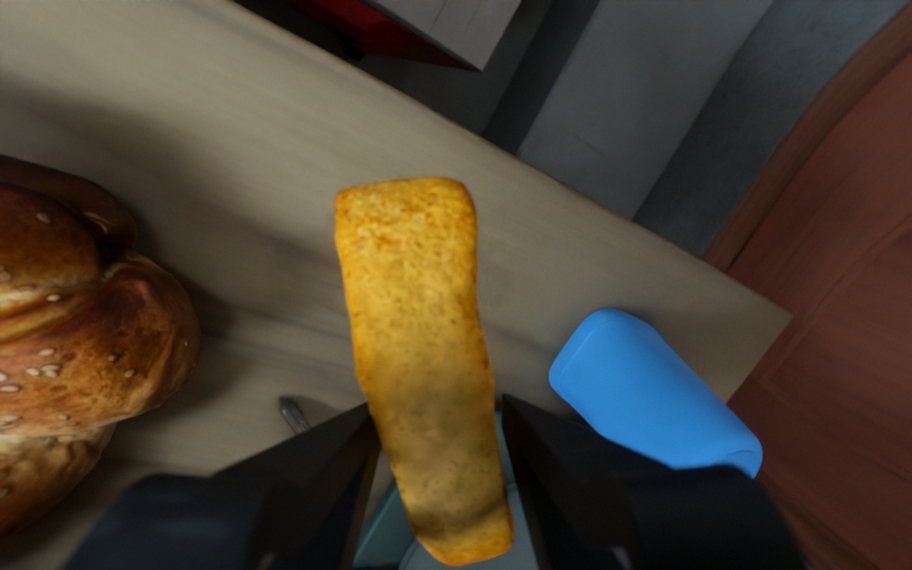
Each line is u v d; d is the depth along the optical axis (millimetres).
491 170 218
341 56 885
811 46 790
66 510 231
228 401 231
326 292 220
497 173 219
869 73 757
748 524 59
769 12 879
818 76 761
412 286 92
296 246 207
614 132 899
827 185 757
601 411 247
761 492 62
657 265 274
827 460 646
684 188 917
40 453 163
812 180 778
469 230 96
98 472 227
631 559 60
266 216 197
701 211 866
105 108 164
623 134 907
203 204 188
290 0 651
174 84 167
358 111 190
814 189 771
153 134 172
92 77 160
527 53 964
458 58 322
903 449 613
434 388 95
